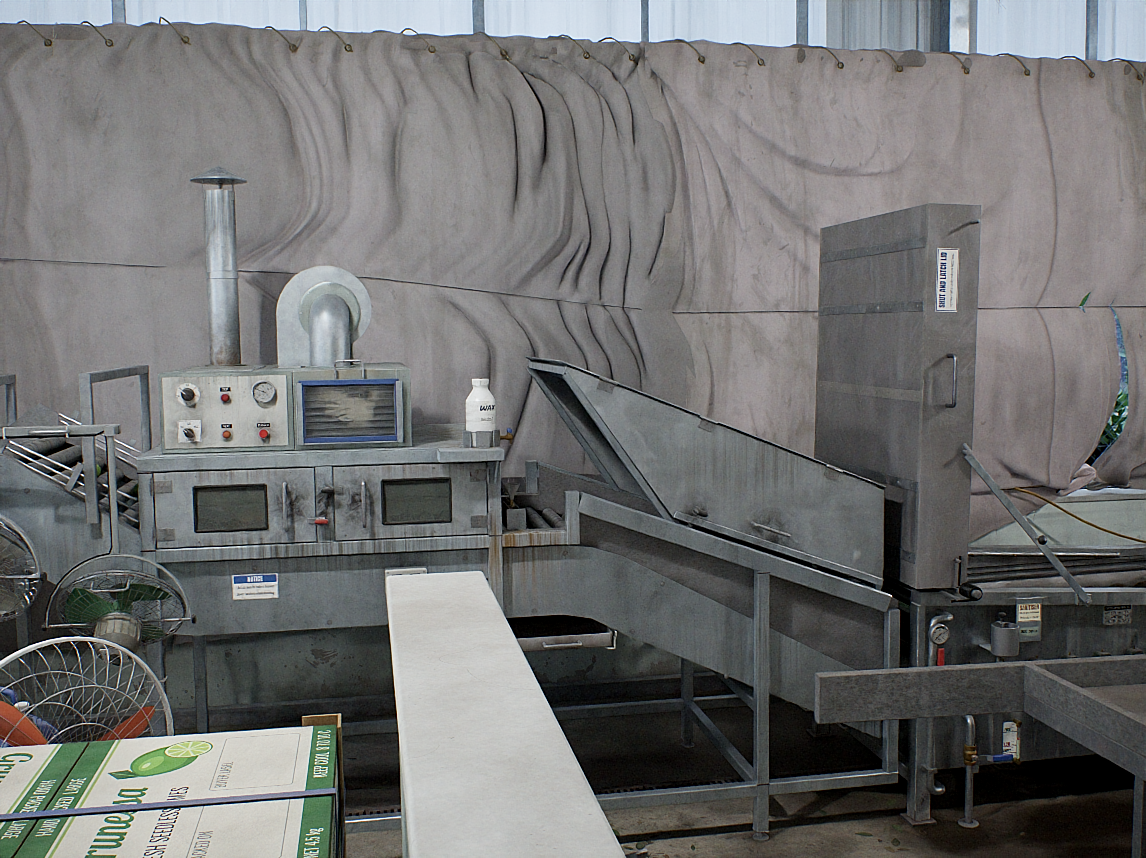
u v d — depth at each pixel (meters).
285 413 3.336
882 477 3.917
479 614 1.433
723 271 5.049
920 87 5.206
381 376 3.383
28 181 4.529
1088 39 5.451
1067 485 5.423
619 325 5.015
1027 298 5.363
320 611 3.400
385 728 4.293
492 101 4.741
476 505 3.421
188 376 3.280
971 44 5.378
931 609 3.787
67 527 3.246
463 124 4.727
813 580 3.639
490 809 0.845
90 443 3.198
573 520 3.477
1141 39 5.541
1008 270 5.321
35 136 4.511
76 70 4.559
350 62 4.700
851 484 3.679
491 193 4.765
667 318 5.024
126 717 4.754
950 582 3.708
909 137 5.185
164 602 3.314
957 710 2.920
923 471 3.658
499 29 4.967
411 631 1.355
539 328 4.893
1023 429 5.382
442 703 1.090
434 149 4.718
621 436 3.524
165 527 3.259
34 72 4.533
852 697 2.880
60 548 3.247
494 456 3.314
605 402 3.506
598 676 5.182
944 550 3.695
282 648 4.907
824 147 5.075
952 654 3.816
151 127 4.542
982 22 5.382
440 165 4.722
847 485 3.677
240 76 4.550
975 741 3.802
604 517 3.493
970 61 5.271
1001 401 5.338
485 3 4.960
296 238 4.676
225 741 1.416
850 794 4.040
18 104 4.506
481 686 1.141
